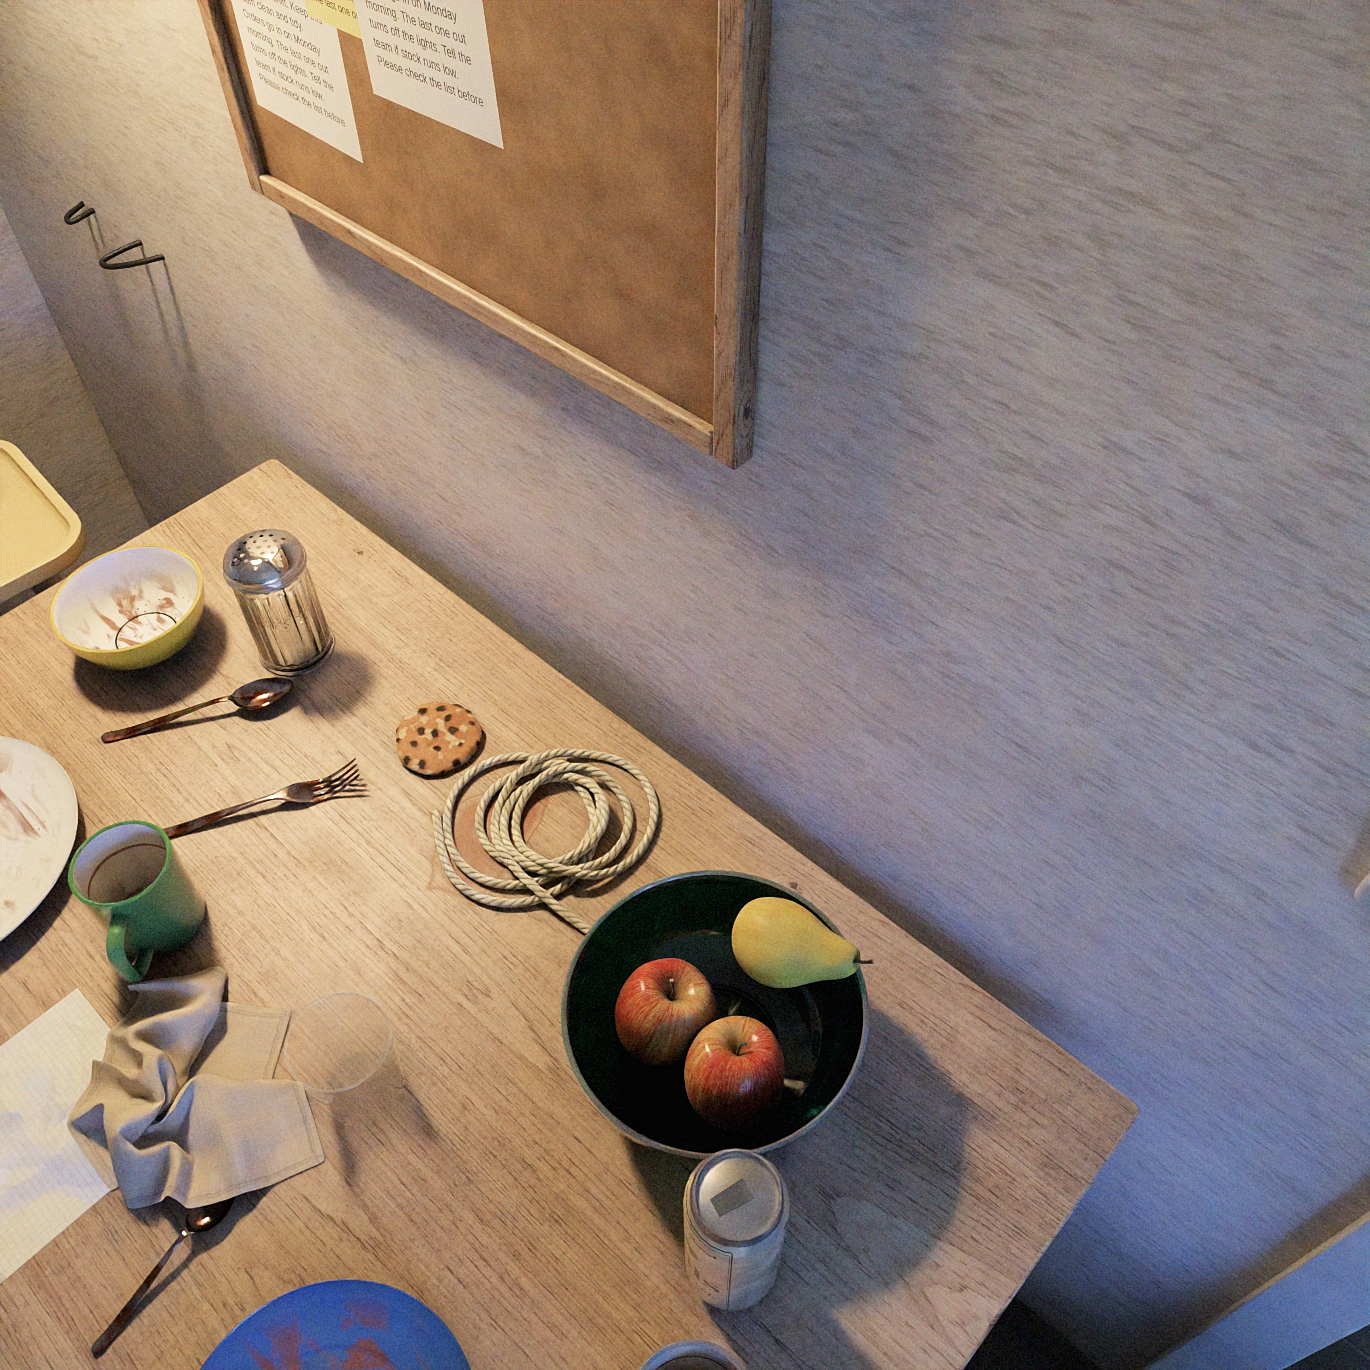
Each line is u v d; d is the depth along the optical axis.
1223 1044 0.878
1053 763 0.829
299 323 1.265
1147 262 0.567
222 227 1.260
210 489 1.836
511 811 1.110
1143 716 0.743
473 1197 0.890
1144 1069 0.971
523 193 0.843
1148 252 0.564
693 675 1.113
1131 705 0.744
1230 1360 1.135
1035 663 0.783
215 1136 0.901
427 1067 0.954
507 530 1.207
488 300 0.951
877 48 0.600
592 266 0.838
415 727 1.158
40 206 1.629
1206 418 0.593
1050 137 0.564
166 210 1.337
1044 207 0.588
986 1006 0.984
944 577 0.796
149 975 1.006
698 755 1.202
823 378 0.766
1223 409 0.584
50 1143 0.915
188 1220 0.872
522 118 0.797
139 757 1.152
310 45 0.918
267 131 1.043
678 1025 0.895
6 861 1.072
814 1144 0.913
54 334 1.913
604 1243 0.869
